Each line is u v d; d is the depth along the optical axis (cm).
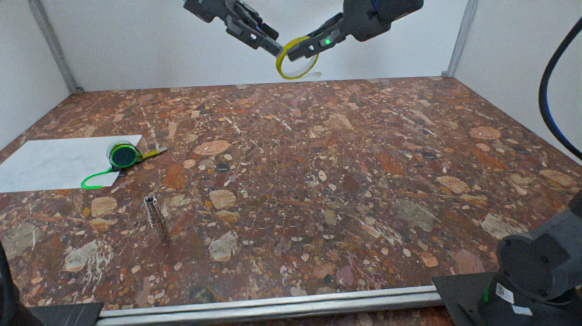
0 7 76.8
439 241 49.7
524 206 55.8
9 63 78.7
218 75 104.9
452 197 58.1
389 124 81.8
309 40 46.9
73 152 73.4
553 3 69.6
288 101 94.9
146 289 43.6
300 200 58.3
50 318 37.7
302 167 66.8
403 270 45.4
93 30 93.5
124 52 98.1
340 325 39.1
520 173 63.7
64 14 90.3
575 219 24.6
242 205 57.4
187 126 82.9
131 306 41.6
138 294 43.0
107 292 43.3
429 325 38.8
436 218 53.8
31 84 85.8
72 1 88.5
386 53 104.6
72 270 46.4
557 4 68.7
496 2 86.9
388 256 47.5
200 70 103.4
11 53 79.5
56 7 89.1
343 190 60.4
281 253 48.4
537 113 75.7
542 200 57.0
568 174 63.1
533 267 27.8
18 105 80.9
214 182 63.1
